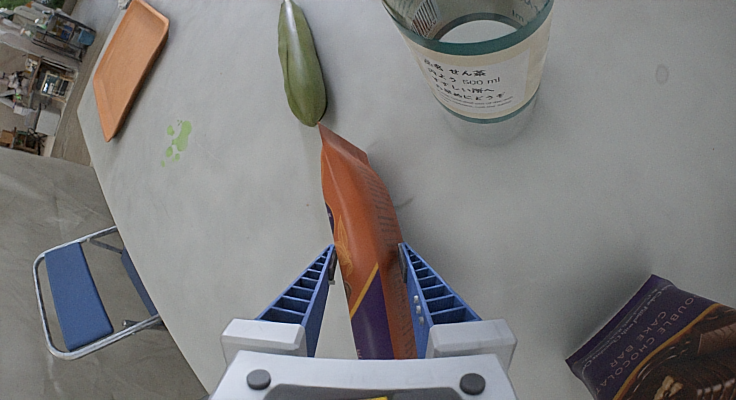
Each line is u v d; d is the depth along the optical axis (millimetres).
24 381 726
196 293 330
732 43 73
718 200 81
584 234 137
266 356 72
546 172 158
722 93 81
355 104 254
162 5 579
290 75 250
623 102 129
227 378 64
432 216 200
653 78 115
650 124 116
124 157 518
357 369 64
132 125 523
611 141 133
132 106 543
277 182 288
